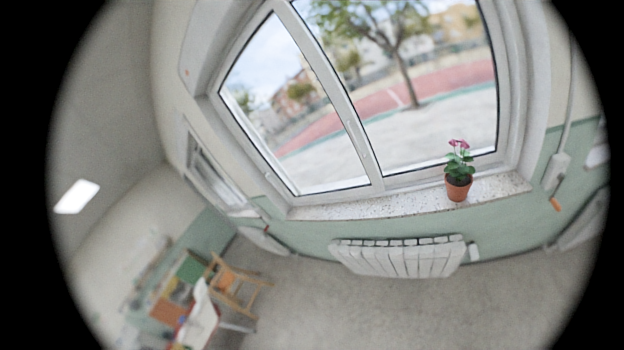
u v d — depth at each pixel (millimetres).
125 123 545
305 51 354
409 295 795
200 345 446
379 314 785
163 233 1718
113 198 802
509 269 398
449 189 391
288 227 1133
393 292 887
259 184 850
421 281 832
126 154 789
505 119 246
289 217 930
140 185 1455
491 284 440
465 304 478
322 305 1063
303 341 778
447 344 335
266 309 1207
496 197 289
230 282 1128
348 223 747
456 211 434
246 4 228
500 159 331
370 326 729
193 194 2551
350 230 794
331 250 823
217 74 488
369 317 799
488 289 432
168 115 755
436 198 466
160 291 1038
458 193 362
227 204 1931
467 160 321
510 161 282
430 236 593
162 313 839
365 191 682
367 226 706
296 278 1475
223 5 192
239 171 808
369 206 647
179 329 579
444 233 542
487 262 566
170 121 807
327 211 781
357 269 958
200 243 2402
